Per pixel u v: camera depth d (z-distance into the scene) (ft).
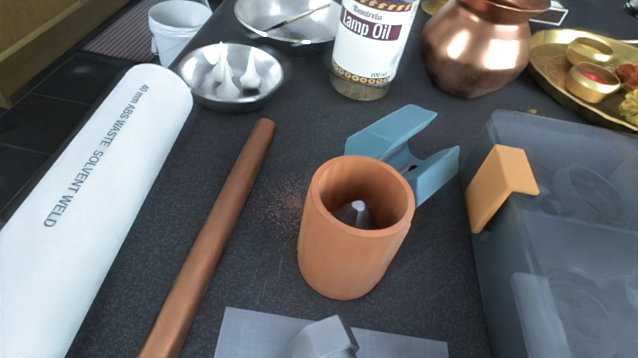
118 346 0.514
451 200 0.795
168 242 0.633
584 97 1.123
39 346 0.412
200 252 0.576
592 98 1.115
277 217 0.701
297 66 1.068
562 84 1.217
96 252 0.502
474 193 0.671
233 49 0.978
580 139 0.766
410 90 1.067
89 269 0.487
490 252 0.630
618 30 1.658
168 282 0.586
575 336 0.524
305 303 0.595
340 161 0.563
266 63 0.971
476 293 0.651
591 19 1.703
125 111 0.636
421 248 0.700
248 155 0.732
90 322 0.530
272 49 1.068
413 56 1.208
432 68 1.028
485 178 0.639
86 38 6.294
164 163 0.751
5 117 4.807
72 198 0.507
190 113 0.865
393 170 0.566
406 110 0.708
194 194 0.710
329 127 0.902
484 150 0.728
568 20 1.649
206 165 0.764
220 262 0.622
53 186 0.514
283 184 0.758
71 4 5.634
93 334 0.520
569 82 1.147
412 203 0.526
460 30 0.940
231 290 0.592
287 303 0.591
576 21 1.655
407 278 0.652
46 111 4.987
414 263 0.675
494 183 0.604
